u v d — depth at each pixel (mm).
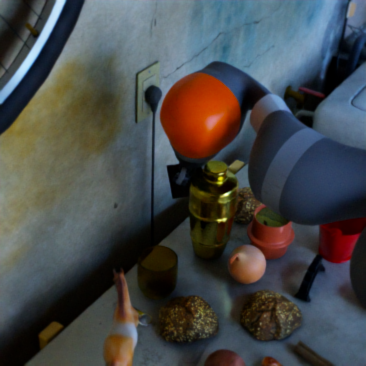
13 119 995
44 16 1009
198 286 1411
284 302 1339
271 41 1937
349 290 1420
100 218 1509
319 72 2376
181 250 1497
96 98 1334
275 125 1036
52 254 1401
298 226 1581
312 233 1562
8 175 1197
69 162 1336
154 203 1697
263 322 1300
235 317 1346
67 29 1027
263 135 1034
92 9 1225
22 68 994
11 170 1199
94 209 1475
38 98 1190
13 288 1329
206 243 1432
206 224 1398
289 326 1314
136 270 1441
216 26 1635
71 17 1025
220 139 1101
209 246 1435
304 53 2188
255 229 1455
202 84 1094
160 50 1465
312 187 981
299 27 2074
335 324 1343
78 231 1453
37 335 1463
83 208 1437
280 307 1322
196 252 1471
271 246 1446
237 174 1735
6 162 1180
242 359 1185
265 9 1828
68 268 1472
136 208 1629
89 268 1546
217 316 1347
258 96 1113
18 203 1249
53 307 1477
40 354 1250
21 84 994
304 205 992
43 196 1305
